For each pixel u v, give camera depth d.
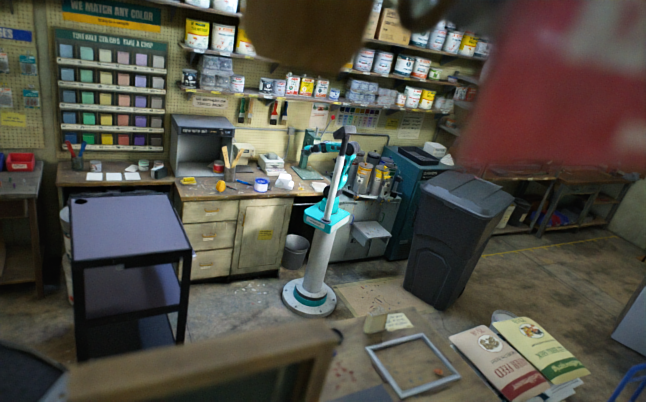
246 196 3.277
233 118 3.619
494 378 2.557
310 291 3.528
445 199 3.412
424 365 2.056
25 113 2.917
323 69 0.853
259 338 1.180
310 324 1.272
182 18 3.079
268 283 3.756
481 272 4.679
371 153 4.140
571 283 4.859
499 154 0.390
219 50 3.137
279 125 3.849
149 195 2.649
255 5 0.797
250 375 1.223
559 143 0.425
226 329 3.159
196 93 3.379
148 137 3.347
